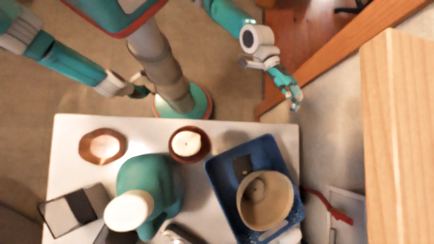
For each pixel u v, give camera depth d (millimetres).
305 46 1885
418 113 138
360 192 507
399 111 131
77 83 1230
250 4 1710
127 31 381
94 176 469
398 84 133
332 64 606
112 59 1307
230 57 1604
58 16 1223
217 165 567
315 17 1958
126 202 271
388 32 135
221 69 1569
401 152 129
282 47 1791
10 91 1117
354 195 510
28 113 1136
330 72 647
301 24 1889
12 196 1084
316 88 730
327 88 662
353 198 526
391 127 130
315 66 703
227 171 576
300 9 1900
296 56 1838
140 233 327
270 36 414
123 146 486
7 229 786
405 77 136
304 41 1885
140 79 1357
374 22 452
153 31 490
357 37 504
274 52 407
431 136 141
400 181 126
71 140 459
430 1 347
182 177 492
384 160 135
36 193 1120
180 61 1462
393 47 134
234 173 583
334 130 619
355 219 517
